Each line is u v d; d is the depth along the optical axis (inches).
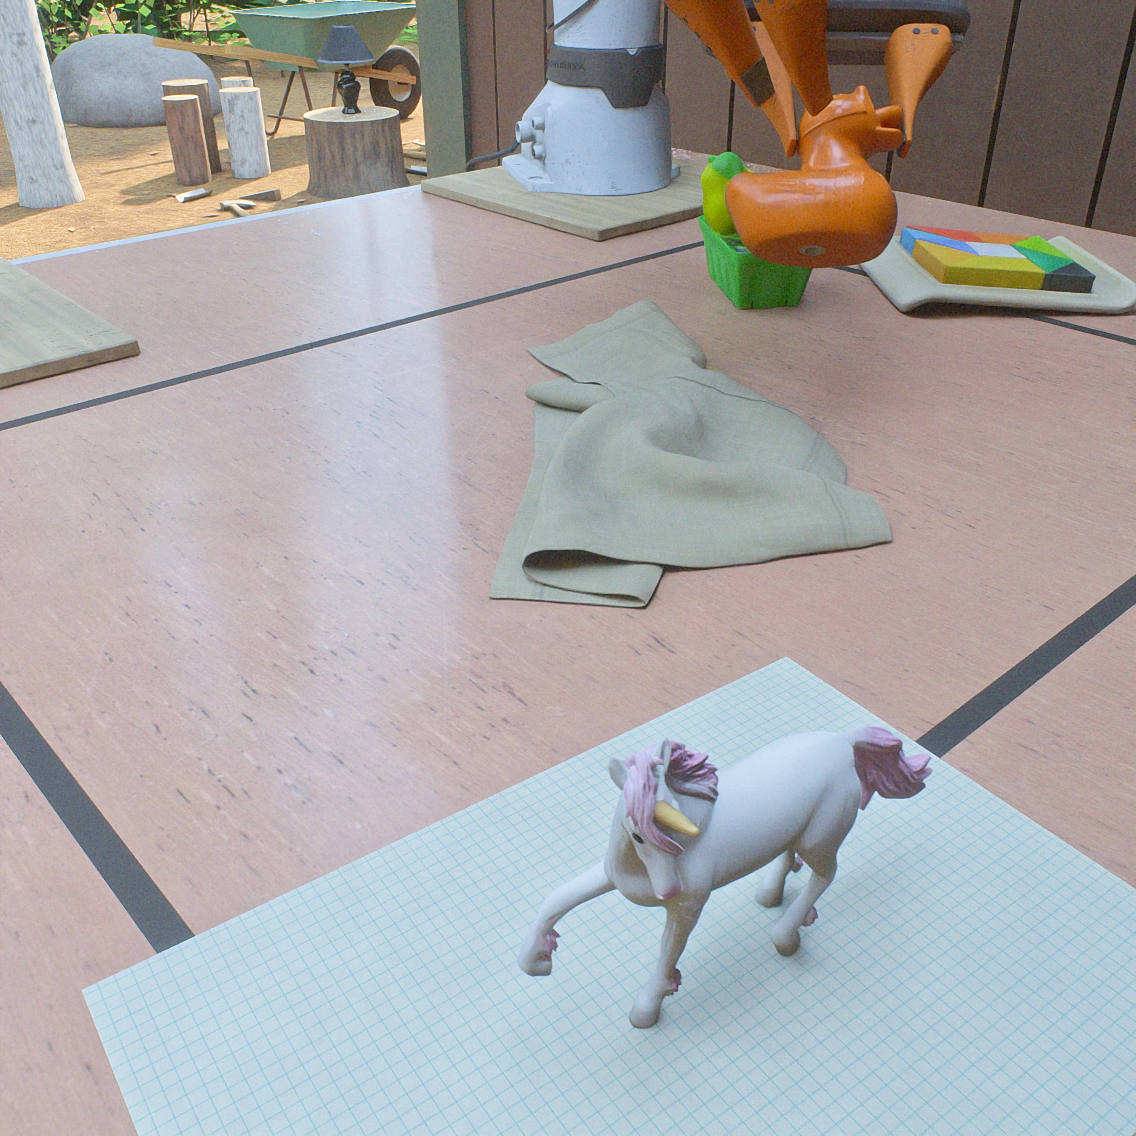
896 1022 12.80
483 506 23.79
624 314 32.49
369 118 179.43
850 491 23.02
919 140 54.01
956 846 15.16
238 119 191.90
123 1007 13.04
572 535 21.20
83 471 25.39
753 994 13.14
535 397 28.00
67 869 14.94
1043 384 29.49
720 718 17.55
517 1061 12.40
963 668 18.69
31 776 16.52
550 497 22.38
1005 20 48.99
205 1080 12.23
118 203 181.57
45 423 27.74
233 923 14.10
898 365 30.76
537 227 43.93
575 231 42.67
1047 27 47.78
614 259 39.97
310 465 25.57
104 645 19.44
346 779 16.43
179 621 20.07
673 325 31.28
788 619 19.99
